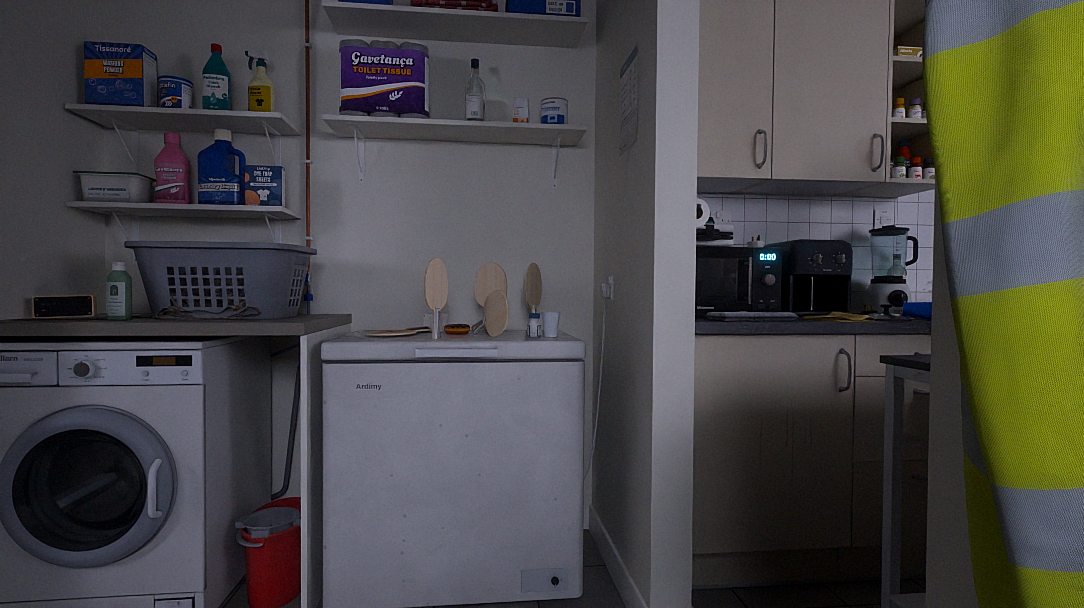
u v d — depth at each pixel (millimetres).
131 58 1966
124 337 1749
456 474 1695
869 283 2475
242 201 2038
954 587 579
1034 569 340
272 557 1732
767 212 2415
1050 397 323
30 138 1777
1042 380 324
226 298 1743
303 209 2209
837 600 1824
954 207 371
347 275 2234
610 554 1974
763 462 1832
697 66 1550
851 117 2114
